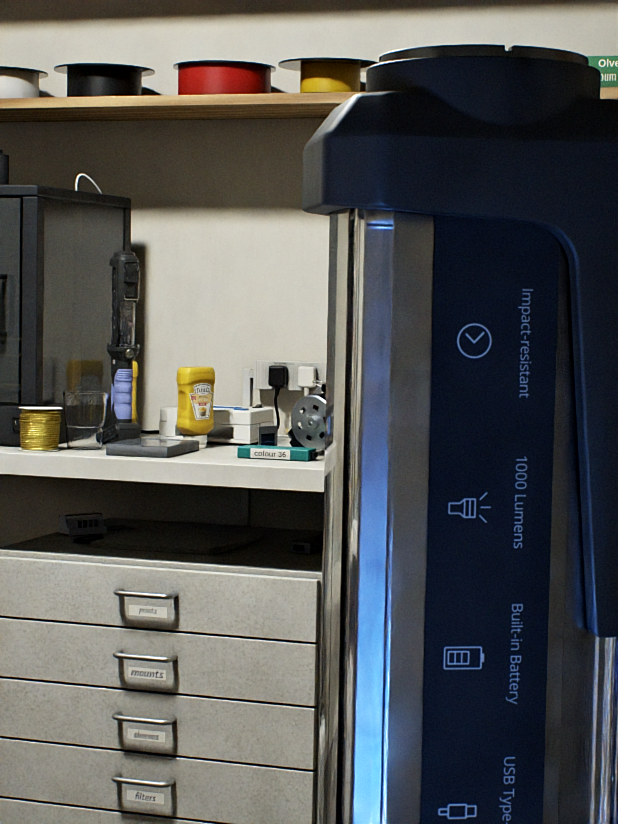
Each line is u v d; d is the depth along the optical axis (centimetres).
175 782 300.9
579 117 27.1
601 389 27.1
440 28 334.7
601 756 28.2
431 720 27.6
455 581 27.5
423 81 27.1
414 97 26.9
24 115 349.1
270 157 346.8
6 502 369.4
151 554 309.5
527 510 27.6
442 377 27.3
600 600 27.4
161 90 353.2
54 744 307.8
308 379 340.9
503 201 26.7
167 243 354.7
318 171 27.6
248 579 294.6
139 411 358.7
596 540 27.3
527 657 27.7
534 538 27.6
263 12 345.5
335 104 317.6
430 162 26.5
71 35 358.7
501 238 27.2
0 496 369.7
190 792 300.1
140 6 353.6
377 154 26.5
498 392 27.4
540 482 27.6
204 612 297.4
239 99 321.7
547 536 27.7
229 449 316.1
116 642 302.8
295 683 293.0
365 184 26.6
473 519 27.5
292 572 293.8
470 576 27.5
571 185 26.9
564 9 327.1
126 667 302.5
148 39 353.5
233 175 349.4
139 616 301.2
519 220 26.8
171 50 352.0
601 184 26.9
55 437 305.1
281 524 350.4
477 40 332.6
